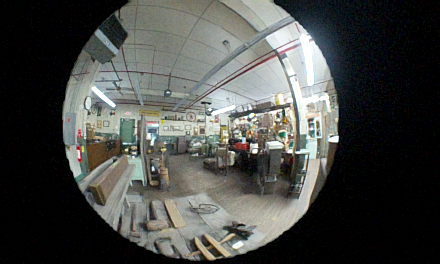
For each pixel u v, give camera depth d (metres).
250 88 4.050
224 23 1.169
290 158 2.001
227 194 1.609
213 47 1.894
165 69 2.703
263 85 3.593
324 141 1.385
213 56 2.230
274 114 5.689
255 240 0.148
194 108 7.168
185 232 0.278
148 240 0.155
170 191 1.734
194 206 0.545
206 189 1.894
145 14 0.755
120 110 4.606
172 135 6.136
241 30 1.272
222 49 1.943
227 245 0.167
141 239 0.143
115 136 4.279
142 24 0.963
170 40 1.595
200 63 2.542
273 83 3.256
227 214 0.429
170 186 1.964
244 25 1.123
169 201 0.563
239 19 1.004
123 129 4.601
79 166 0.635
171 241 0.193
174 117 6.067
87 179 0.118
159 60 2.232
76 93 0.729
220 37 1.561
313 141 1.854
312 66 1.310
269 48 1.555
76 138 0.714
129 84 3.196
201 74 3.141
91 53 0.460
